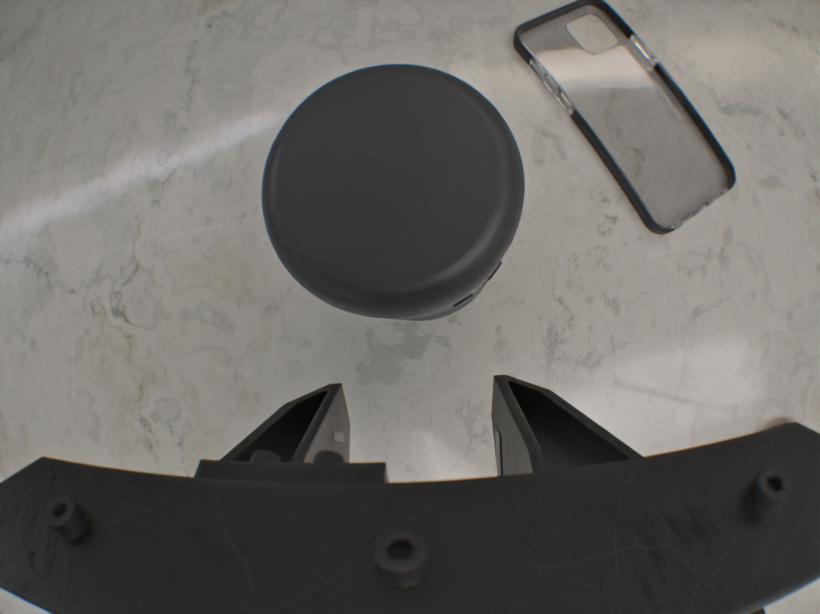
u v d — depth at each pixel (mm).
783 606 221
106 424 268
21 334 279
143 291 267
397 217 126
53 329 275
